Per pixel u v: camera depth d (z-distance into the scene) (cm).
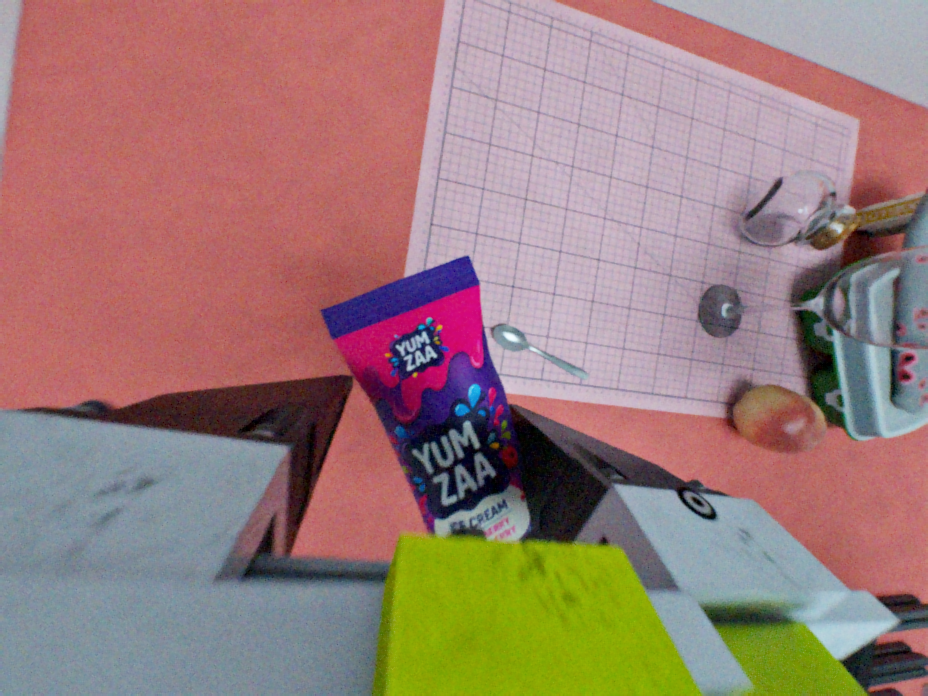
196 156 28.0
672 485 7.5
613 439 36.6
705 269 37.8
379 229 31.1
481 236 32.6
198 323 28.4
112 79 26.6
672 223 36.7
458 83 31.7
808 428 31.9
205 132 28.0
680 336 37.5
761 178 38.9
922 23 33.9
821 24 35.6
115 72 26.6
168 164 27.6
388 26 30.6
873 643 40.9
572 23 33.7
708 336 38.2
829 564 43.7
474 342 10.5
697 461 38.9
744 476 40.3
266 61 28.7
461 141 31.9
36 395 26.3
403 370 10.1
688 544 5.5
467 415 9.9
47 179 26.0
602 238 35.2
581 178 34.5
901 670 43.8
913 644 47.8
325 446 8.8
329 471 31.0
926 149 44.6
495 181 32.7
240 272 28.9
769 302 39.7
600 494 6.7
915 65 38.6
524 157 33.2
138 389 27.7
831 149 40.9
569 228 34.4
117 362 27.4
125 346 27.4
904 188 44.0
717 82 37.3
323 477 30.9
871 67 39.7
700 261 37.6
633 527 5.7
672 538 5.5
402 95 31.0
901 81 41.0
